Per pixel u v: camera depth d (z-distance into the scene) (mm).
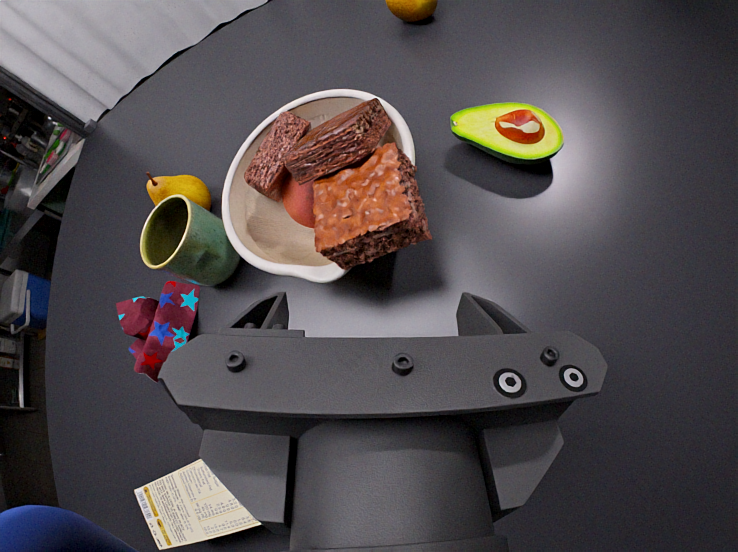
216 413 84
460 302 153
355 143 218
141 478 358
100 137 663
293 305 344
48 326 540
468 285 293
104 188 567
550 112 306
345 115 247
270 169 263
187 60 597
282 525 75
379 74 392
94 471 395
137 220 483
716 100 234
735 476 153
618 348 236
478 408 67
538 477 81
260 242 306
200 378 69
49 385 495
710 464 171
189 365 72
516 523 225
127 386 402
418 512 63
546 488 226
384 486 67
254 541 290
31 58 452
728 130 224
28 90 497
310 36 466
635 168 262
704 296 213
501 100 328
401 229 202
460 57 361
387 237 210
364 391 70
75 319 495
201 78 542
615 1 310
